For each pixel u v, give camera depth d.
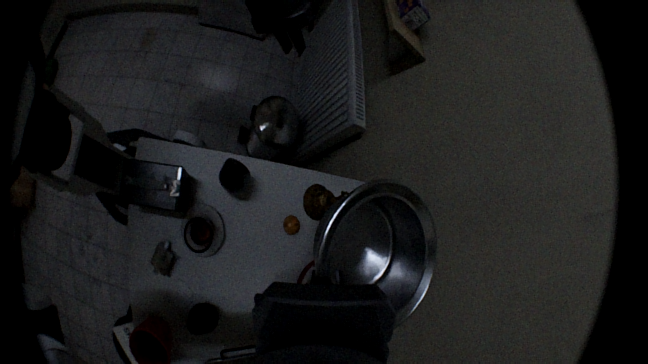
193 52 1.022
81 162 0.202
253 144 0.998
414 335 0.393
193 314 0.324
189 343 0.332
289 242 0.497
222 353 0.345
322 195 0.484
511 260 0.219
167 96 0.932
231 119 1.143
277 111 0.890
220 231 0.404
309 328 0.105
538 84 0.162
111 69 0.681
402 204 0.226
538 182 0.181
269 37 1.320
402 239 0.271
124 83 0.755
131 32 0.743
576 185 0.091
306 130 0.963
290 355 0.067
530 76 0.178
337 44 0.766
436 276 0.382
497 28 0.231
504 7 0.191
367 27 0.736
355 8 0.717
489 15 0.241
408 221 0.243
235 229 0.434
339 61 0.736
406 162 0.521
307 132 0.955
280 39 0.294
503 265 0.234
